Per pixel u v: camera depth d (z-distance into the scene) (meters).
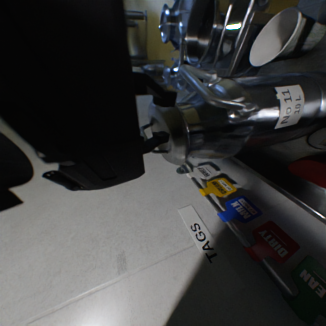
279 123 0.175
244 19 0.333
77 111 0.057
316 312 0.155
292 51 0.204
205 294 0.201
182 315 0.185
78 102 0.054
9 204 0.058
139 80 0.067
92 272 0.226
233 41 0.404
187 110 0.164
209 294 0.201
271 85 0.161
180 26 0.800
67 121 0.059
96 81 0.052
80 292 0.206
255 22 0.308
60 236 0.276
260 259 0.196
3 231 0.287
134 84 0.067
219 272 0.220
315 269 0.193
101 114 0.064
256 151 0.409
